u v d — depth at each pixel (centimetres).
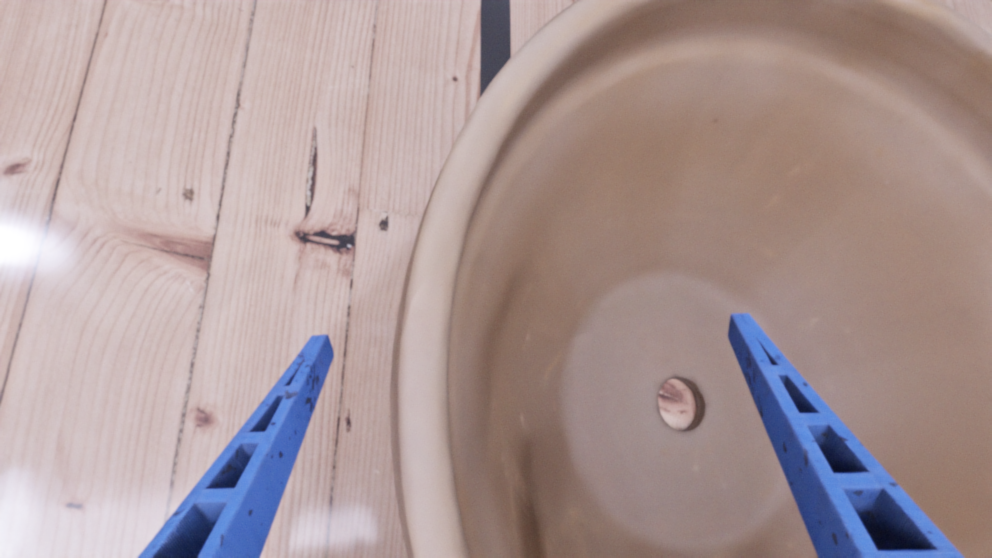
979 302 24.0
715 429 26.2
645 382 25.9
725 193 25.8
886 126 23.2
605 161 21.9
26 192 22.0
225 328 22.6
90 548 19.5
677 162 24.2
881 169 24.2
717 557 24.0
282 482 11.3
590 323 25.8
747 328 12.5
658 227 26.0
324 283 24.1
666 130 22.7
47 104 23.1
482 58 29.4
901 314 25.7
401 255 25.3
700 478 25.2
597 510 23.1
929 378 25.0
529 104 14.8
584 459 24.0
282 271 23.8
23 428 19.9
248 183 24.4
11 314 20.7
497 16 30.4
